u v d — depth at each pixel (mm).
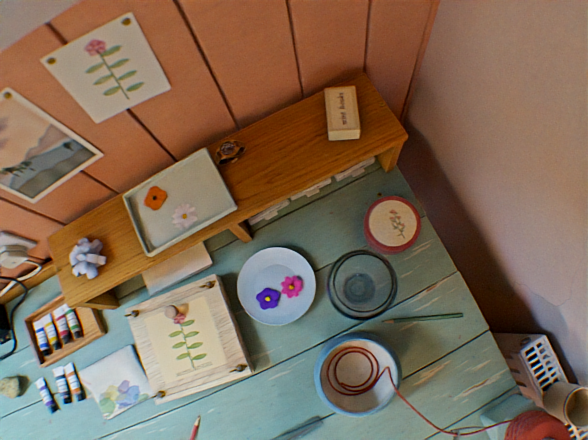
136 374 681
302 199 741
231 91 555
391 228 658
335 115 570
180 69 466
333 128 565
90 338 697
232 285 716
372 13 523
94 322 704
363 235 712
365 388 637
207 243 740
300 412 650
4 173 456
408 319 662
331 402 570
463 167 780
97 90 424
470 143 705
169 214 592
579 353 621
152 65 433
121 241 593
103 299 679
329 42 549
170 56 438
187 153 653
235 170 600
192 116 568
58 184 536
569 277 573
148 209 598
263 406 659
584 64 361
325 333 678
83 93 416
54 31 328
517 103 514
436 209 1041
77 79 393
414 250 696
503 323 928
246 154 605
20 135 417
